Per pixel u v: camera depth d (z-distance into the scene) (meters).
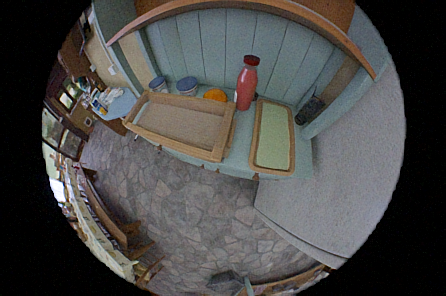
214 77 0.439
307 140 0.349
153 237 0.578
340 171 0.177
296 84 0.338
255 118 0.383
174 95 0.366
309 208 0.243
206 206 0.900
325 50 0.163
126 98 0.507
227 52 0.317
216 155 0.248
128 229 0.411
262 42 0.248
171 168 1.095
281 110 0.407
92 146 1.078
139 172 1.022
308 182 0.331
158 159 1.136
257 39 0.244
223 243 0.655
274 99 0.454
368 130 0.088
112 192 0.767
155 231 0.641
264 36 0.227
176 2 0.073
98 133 1.258
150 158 1.133
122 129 1.198
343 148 0.192
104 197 0.659
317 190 0.254
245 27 0.218
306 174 0.281
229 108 0.319
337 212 0.105
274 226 0.391
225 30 0.241
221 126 0.288
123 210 0.675
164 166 1.099
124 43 0.274
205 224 0.786
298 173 0.287
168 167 1.098
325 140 0.303
